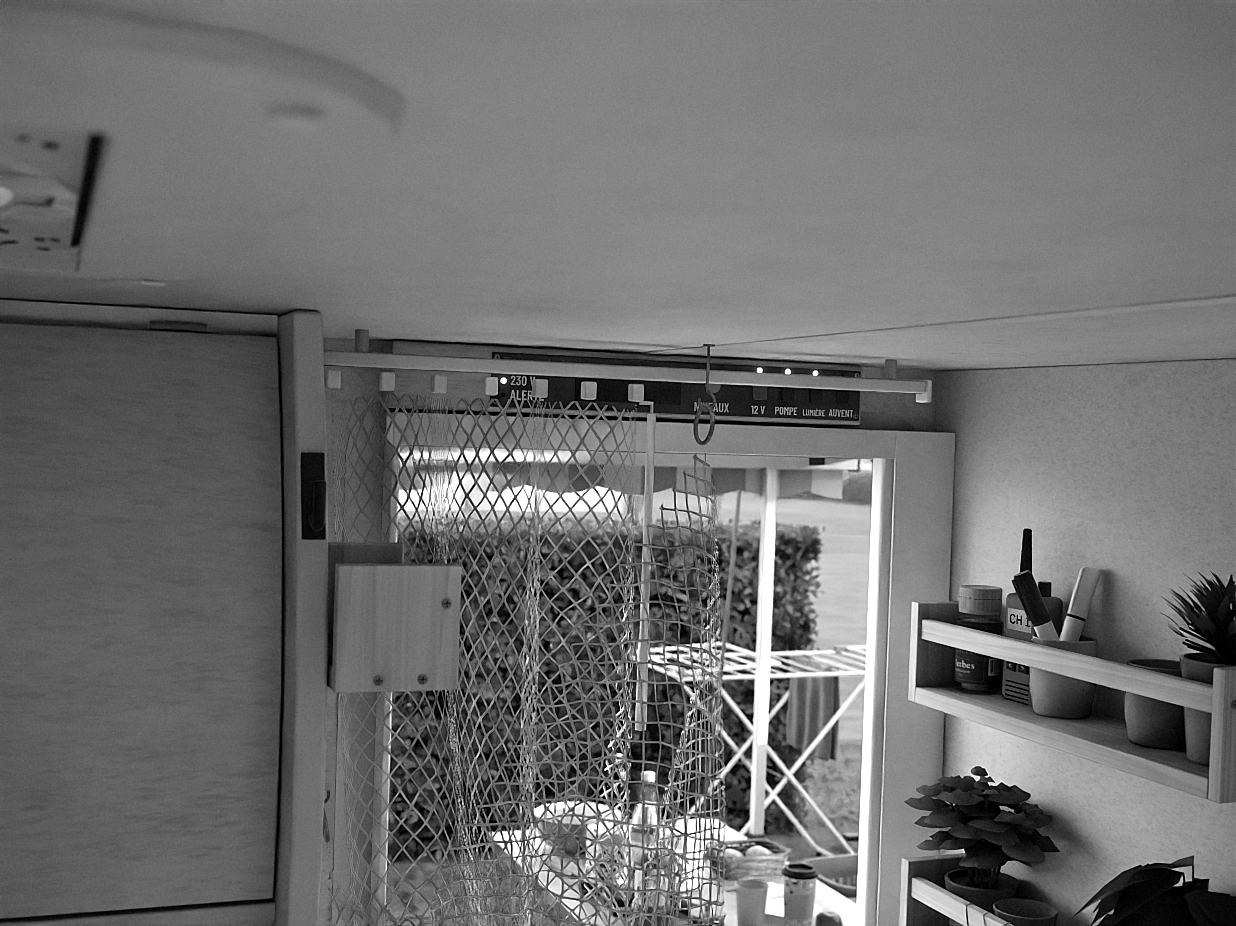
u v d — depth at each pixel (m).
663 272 0.733
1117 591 1.366
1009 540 1.521
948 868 1.515
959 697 1.440
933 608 1.500
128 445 1.026
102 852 0.998
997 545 1.539
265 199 0.470
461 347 1.409
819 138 0.392
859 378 1.436
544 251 0.663
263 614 1.034
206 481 1.038
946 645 1.507
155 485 1.025
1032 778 1.475
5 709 0.971
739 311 0.949
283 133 0.359
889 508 1.591
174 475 1.031
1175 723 1.216
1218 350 1.157
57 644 0.984
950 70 0.315
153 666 1.005
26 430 1.005
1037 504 1.479
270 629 1.035
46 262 0.713
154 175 0.421
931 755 1.612
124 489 1.016
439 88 0.349
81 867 0.995
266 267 0.774
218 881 1.030
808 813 7.361
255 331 1.104
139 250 0.618
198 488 1.034
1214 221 0.509
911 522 1.595
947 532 1.611
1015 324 0.976
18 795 0.975
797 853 6.646
